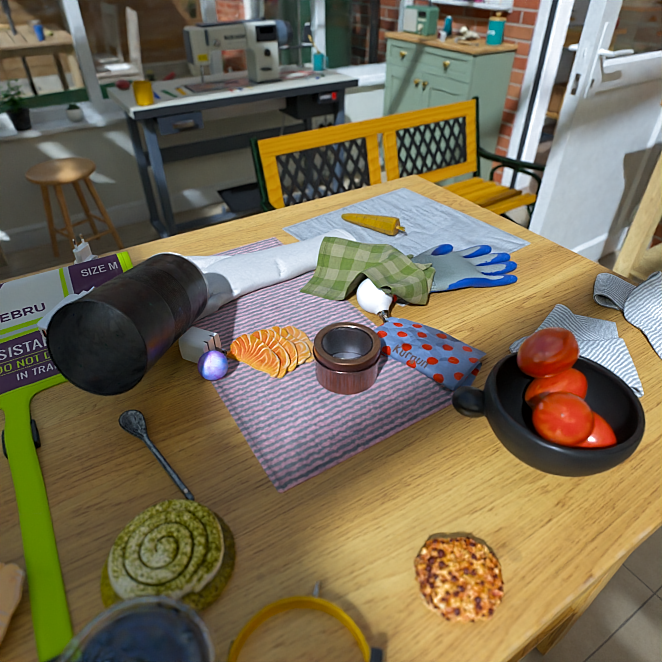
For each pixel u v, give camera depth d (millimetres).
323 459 500
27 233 2674
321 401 563
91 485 478
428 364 587
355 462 499
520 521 447
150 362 481
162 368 611
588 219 2317
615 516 450
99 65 4879
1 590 378
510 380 544
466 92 2761
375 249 767
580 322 658
